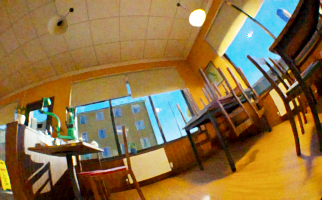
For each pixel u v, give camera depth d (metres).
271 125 1.264
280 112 1.045
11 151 0.354
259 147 0.961
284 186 0.196
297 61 0.742
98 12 1.485
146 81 2.626
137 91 2.437
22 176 0.328
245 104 1.798
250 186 0.437
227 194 0.512
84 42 1.878
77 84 2.228
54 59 1.795
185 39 2.762
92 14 1.465
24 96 1.676
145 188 1.377
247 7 1.132
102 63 2.564
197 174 1.285
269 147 0.761
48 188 0.623
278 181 0.270
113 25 1.844
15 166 0.309
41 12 0.842
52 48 1.566
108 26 1.819
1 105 1.145
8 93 1.377
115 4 1.483
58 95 2.008
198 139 2.160
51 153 0.757
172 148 1.982
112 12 1.599
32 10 0.668
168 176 1.684
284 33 0.275
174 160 1.869
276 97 1.100
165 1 1.708
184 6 1.886
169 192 0.993
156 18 2.015
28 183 0.359
